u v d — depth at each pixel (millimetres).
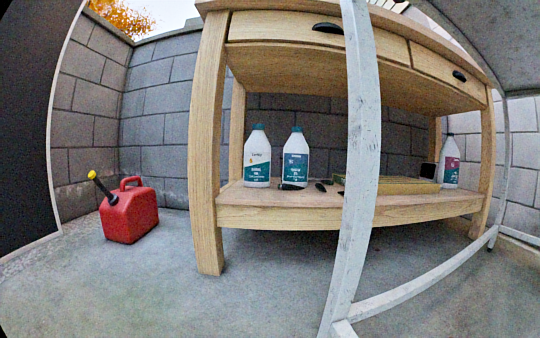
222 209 462
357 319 207
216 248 455
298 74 612
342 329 178
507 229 314
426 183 565
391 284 409
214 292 390
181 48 886
